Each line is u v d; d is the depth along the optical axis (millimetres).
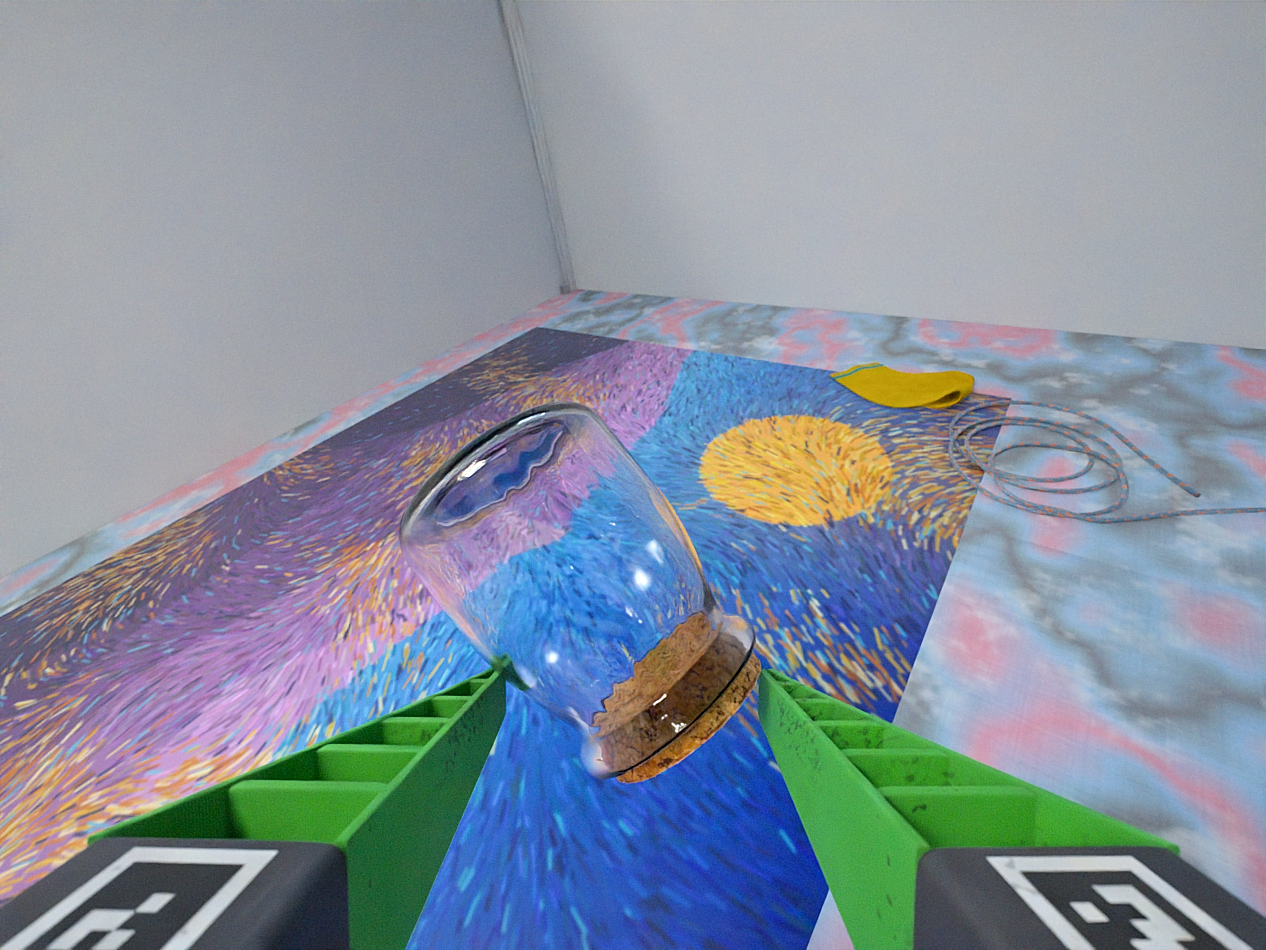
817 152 748
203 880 56
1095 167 585
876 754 89
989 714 319
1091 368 608
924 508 468
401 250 882
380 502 615
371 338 884
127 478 682
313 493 655
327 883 59
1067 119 577
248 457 769
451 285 973
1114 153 570
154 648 478
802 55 693
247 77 663
